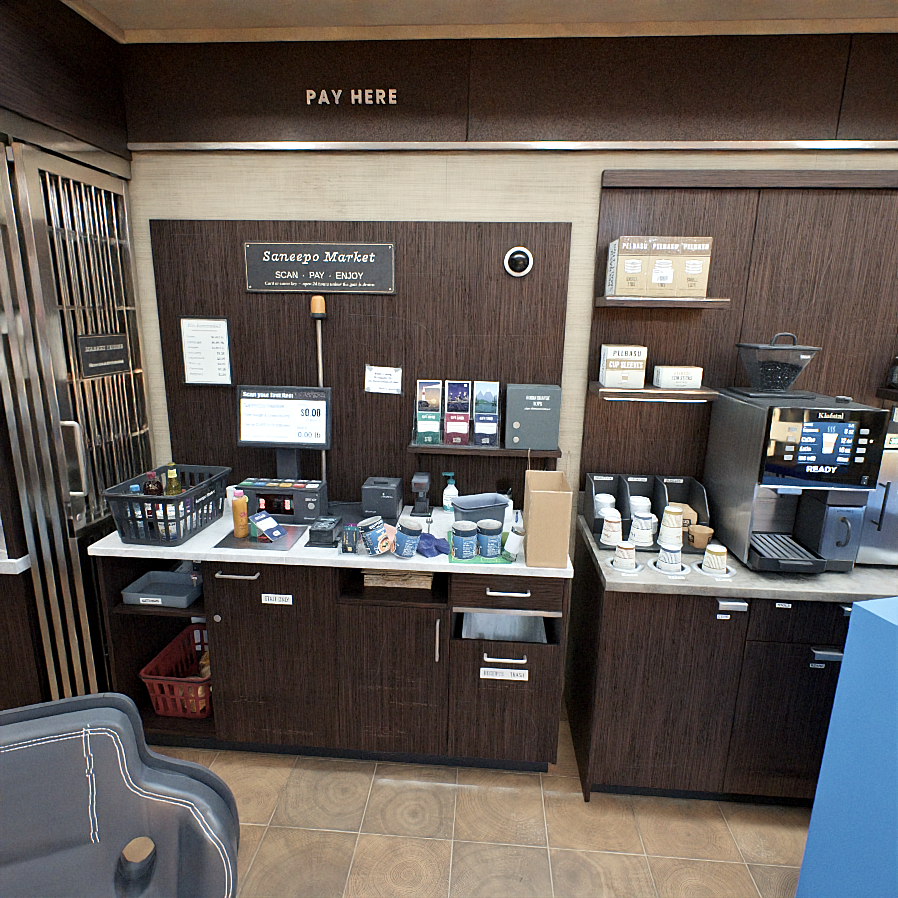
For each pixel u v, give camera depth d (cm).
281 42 218.9
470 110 219.6
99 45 212.8
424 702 216.8
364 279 236.8
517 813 209.4
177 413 256.9
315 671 217.1
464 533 200.2
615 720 203.4
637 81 213.3
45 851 82.0
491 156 224.7
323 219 234.7
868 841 150.8
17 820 79.8
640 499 240.9
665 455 244.6
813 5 196.0
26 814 80.2
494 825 204.3
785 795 205.4
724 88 211.8
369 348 244.0
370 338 243.0
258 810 208.8
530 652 208.7
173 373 252.8
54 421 203.6
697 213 222.1
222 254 239.5
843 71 207.8
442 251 232.9
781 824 206.8
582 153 222.2
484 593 204.7
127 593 222.0
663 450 244.2
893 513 196.3
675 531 212.8
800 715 197.7
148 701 246.7
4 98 172.6
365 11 205.1
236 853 90.4
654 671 197.9
